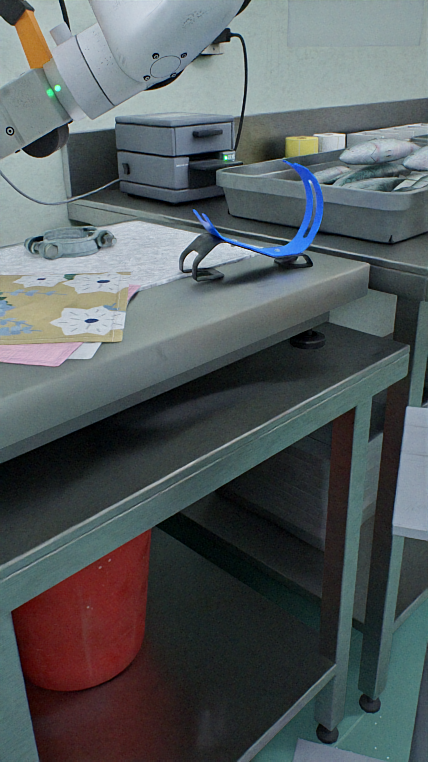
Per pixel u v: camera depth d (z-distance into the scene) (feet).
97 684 3.488
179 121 3.856
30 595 1.767
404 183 4.094
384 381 2.839
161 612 3.961
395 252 2.993
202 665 3.608
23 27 2.162
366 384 2.735
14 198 4.194
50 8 4.011
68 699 3.431
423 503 1.902
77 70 2.147
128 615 3.416
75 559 1.846
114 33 1.870
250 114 5.369
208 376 2.664
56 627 3.207
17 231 4.273
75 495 1.946
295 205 3.362
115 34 1.868
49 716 3.343
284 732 3.970
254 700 3.404
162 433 2.261
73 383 1.897
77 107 2.233
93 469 2.069
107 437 2.244
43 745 3.201
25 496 1.946
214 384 2.597
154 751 3.162
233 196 3.634
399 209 2.967
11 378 1.857
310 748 3.830
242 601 4.029
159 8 1.761
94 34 2.136
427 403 4.672
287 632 3.804
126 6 1.834
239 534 4.600
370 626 3.820
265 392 2.525
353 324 7.495
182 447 2.176
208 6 1.772
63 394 1.883
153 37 1.816
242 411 2.392
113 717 3.331
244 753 3.145
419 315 2.982
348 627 3.569
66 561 1.824
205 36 1.873
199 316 2.280
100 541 1.896
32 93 2.104
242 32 5.128
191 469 2.092
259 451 2.328
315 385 2.571
